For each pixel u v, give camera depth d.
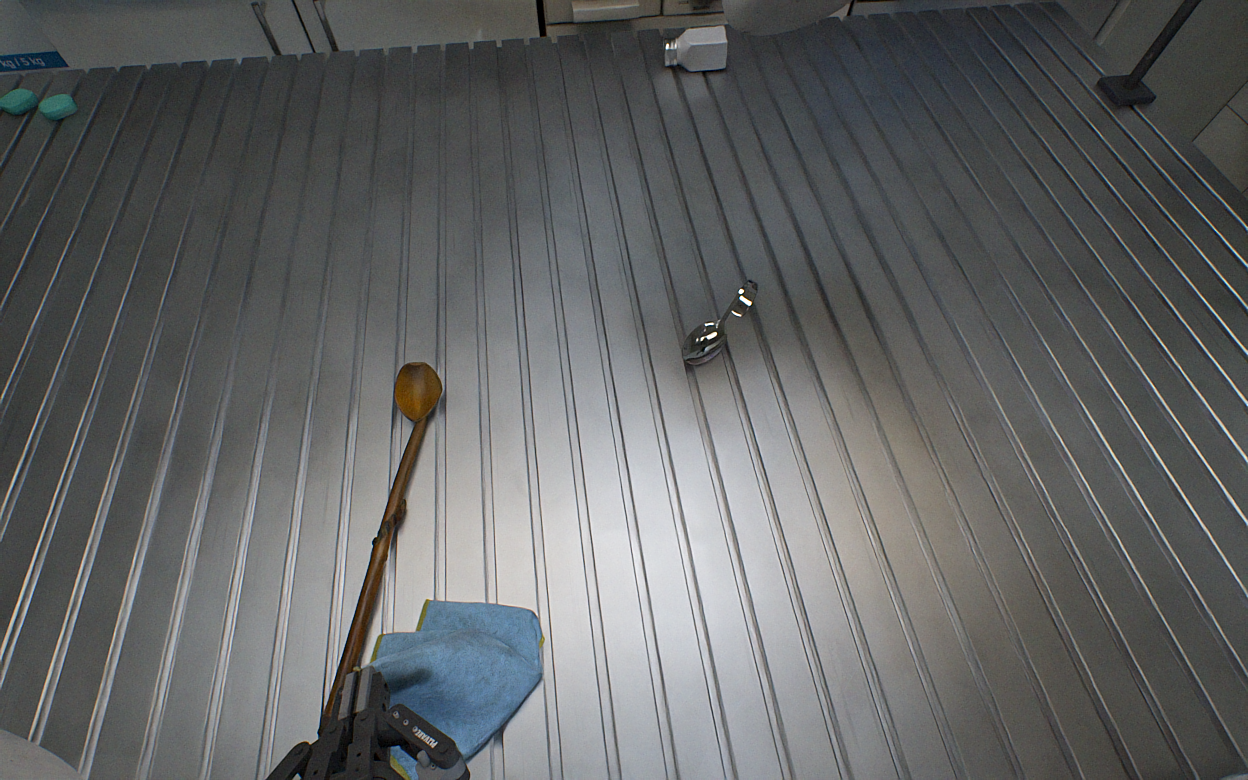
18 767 0.310
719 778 0.496
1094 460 0.648
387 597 0.574
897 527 0.607
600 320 0.749
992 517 0.614
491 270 0.772
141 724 0.510
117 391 0.674
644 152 0.894
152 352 0.709
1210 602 0.574
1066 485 0.633
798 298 0.756
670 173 0.871
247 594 0.565
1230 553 0.599
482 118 0.929
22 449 0.636
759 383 0.692
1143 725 0.521
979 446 0.655
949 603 0.577
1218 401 0.688
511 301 0.747
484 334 0.736
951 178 0.874
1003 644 0.552
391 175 0.860
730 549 0.605
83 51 1.056
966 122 0.948
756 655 0.556
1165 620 0.565
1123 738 0.515
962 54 1.036
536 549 0.603
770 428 0.662
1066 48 1.050
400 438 0.651
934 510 0.617
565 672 0.535
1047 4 1.124
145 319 0.725
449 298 0.748
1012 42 1.057
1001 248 0.805
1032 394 0.692
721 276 0.773
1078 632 0.559
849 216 0.832
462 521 0.604
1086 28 1.369
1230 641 0.557
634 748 0.506
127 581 0.569
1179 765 0.516
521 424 0.660
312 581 0.572
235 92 0.952
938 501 0.622
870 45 1.046
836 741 0.521
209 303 0.754
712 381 0.692
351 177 0.857
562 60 1.010
